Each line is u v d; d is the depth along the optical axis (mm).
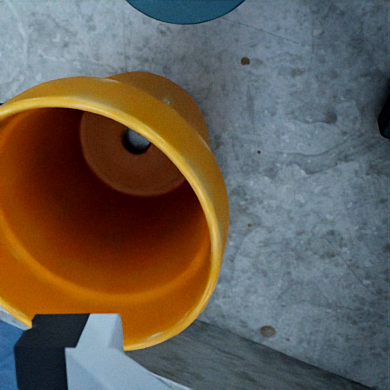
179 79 356
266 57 330
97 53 367
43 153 360
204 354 409
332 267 376
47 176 367
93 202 386
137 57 359
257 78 337
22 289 331
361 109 323
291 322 409
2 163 323
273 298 405
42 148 357
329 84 323
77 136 387
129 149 380
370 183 341
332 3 302
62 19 365
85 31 363
